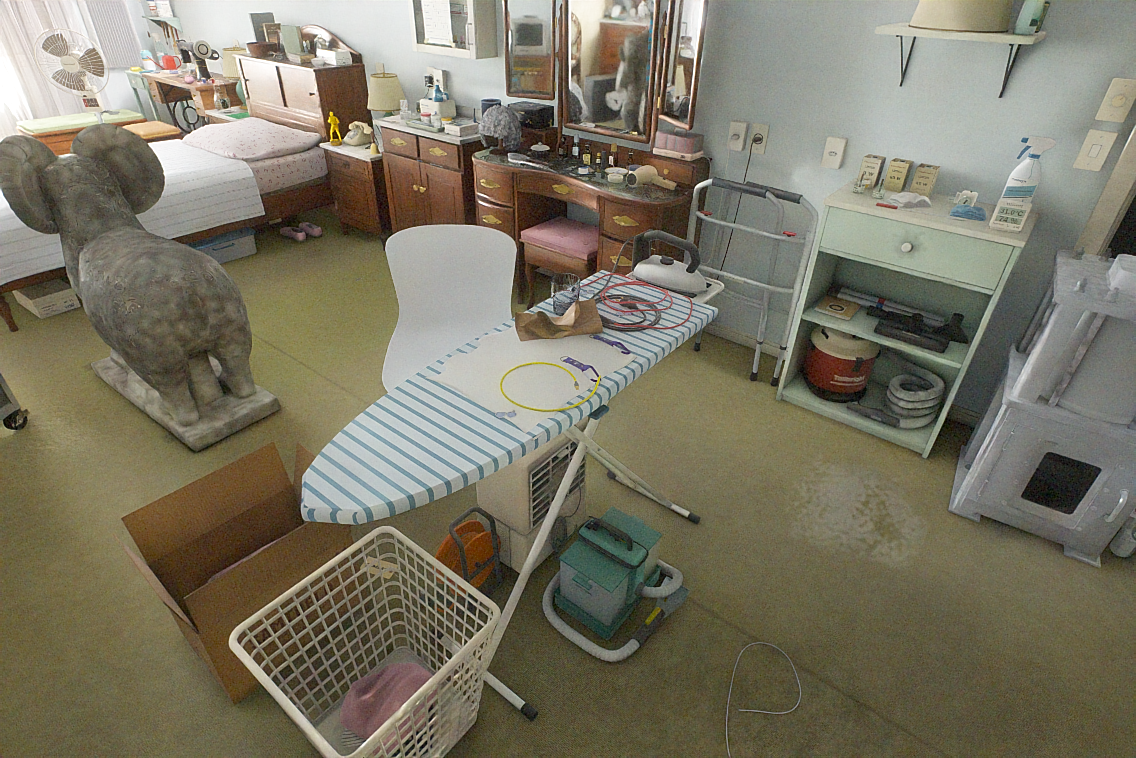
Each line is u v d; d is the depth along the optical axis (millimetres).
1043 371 1854
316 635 1708
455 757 1483
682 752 1504
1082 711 1611
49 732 1509
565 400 1211
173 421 2421
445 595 1467
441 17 3246
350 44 4019
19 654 1674
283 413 2585
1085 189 2069
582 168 2893
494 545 1803
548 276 3780
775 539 2074
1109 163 2005
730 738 1534
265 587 1504
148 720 1538
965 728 1568
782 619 1819
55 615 1775
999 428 1987
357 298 3476
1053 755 1519
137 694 1591
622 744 1517
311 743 1461
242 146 3761
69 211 2278
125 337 2124
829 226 2284
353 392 2722
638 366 1325
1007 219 1989
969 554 2040
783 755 1504
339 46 4052
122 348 2170
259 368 2863
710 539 2068
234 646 1255
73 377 2768
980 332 2125
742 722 1568
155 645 1705
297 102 4065
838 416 2617
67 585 1860
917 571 1977
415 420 1149
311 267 3809
